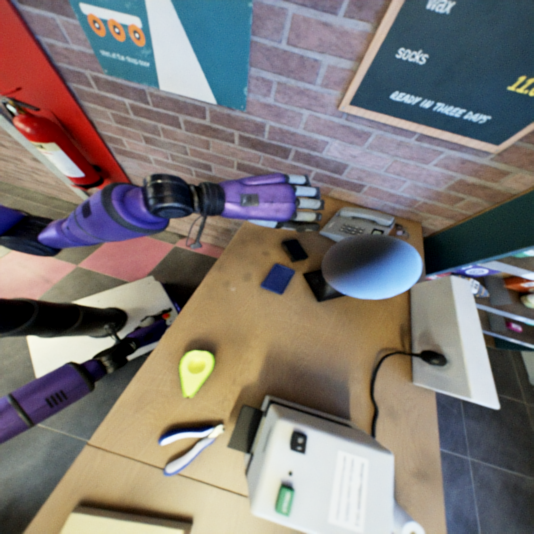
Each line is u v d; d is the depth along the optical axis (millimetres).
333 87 497
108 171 1101
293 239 664
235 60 498
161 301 1106
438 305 503
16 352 1098
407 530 301
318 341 491
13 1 521
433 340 471
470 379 373
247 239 636
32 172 1416
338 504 262
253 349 459
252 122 634
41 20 541
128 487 320
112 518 294
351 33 407
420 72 419
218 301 510
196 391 376
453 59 390
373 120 536
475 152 537
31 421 454
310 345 483
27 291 1277
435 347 458
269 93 548
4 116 929
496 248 581
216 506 322
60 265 1401
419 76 424
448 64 398
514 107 427
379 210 822
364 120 542
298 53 459
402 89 451
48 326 621
